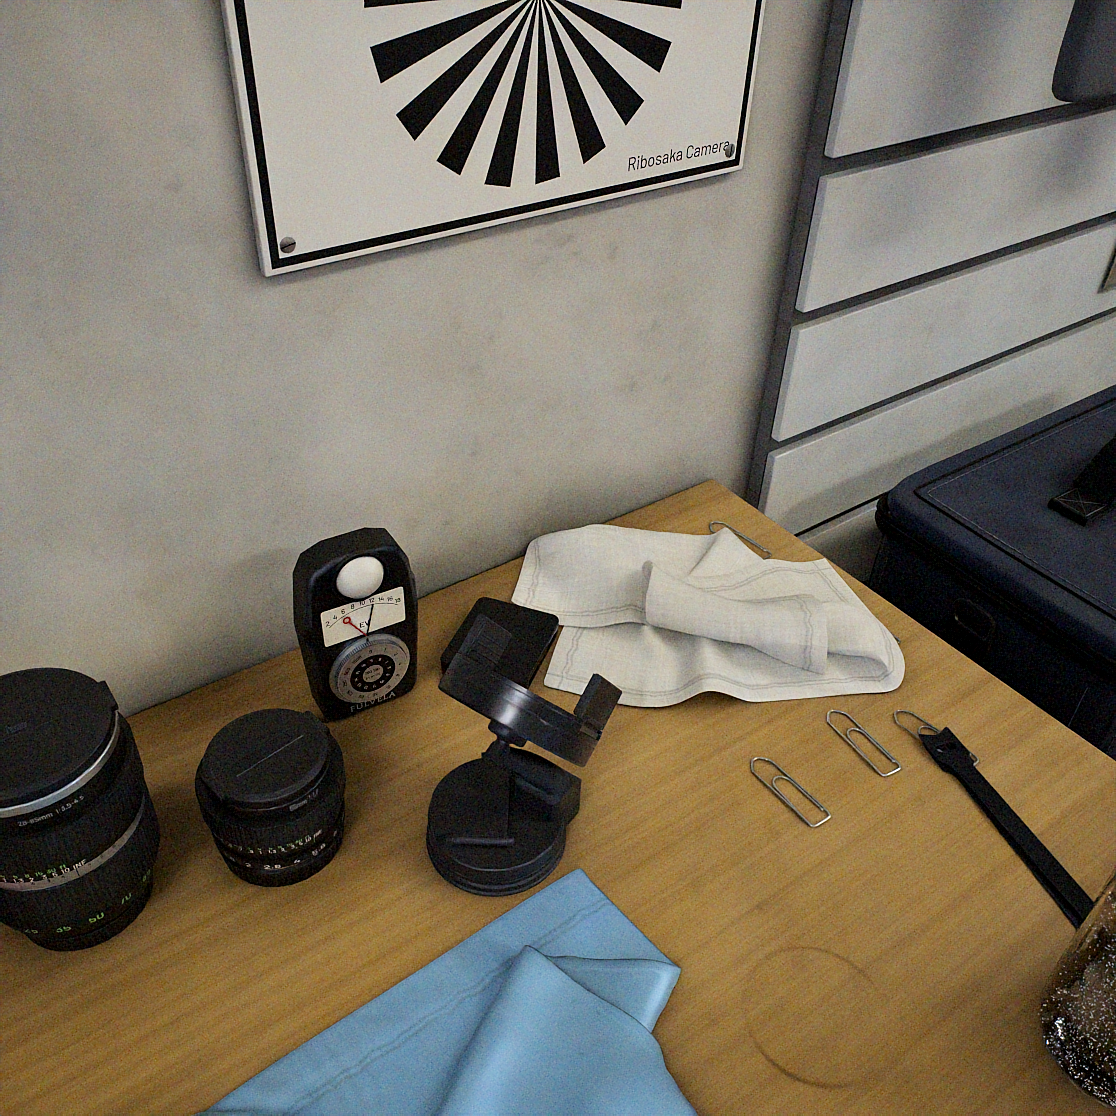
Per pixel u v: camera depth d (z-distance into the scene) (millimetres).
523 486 658
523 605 636
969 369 877
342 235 488
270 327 498
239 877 486
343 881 488
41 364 445
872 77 612
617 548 655
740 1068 426
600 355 637
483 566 676
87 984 445
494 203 527
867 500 893
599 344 632
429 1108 407
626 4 511
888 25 597
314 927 469
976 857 510
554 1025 426
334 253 490
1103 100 782
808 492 813
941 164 693
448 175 504
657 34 531
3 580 486
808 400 747
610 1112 395
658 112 557
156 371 476
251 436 524
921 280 767
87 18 388
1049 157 764
